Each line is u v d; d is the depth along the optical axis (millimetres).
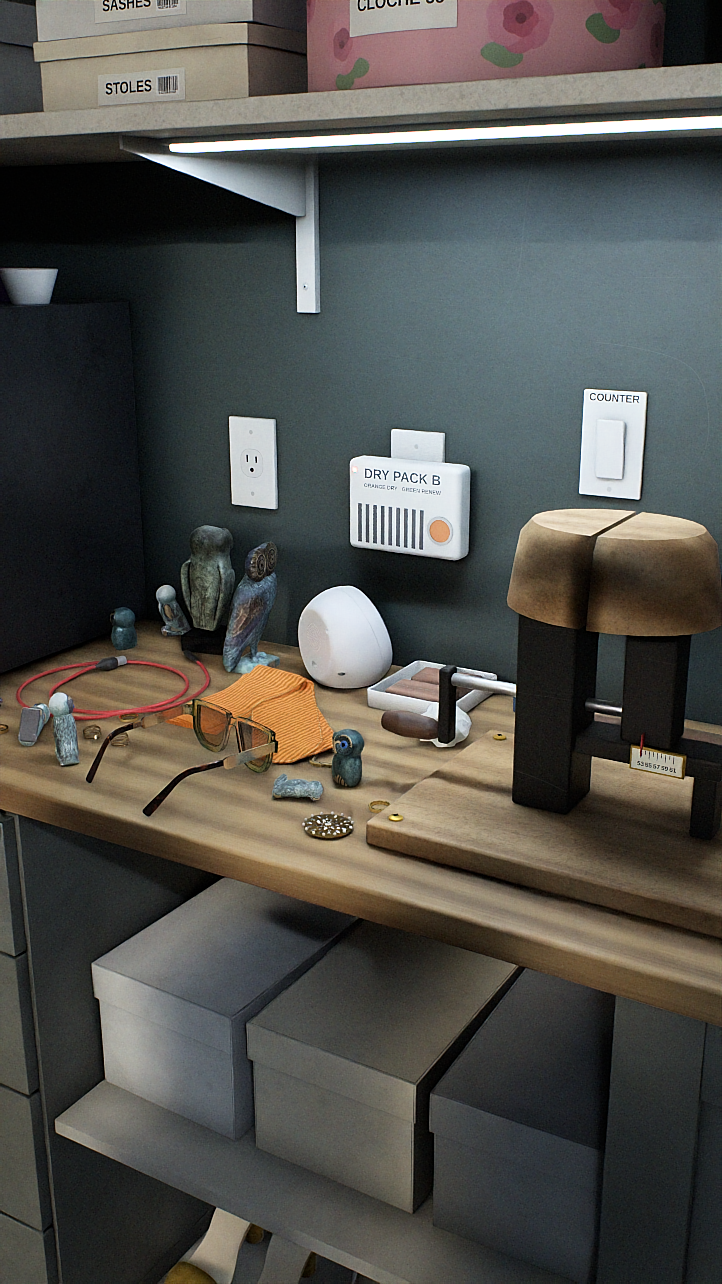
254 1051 1323
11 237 1731
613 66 1027
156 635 1712
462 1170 1220
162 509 1721
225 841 1122
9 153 1431
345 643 1463
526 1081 1225
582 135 1210
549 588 1032
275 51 1194
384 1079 1239
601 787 1178
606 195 1302
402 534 1487
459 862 1069
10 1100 1398
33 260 1722
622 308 1324
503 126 1048
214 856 1118
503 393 1419
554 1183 1170
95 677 1547
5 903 1309
